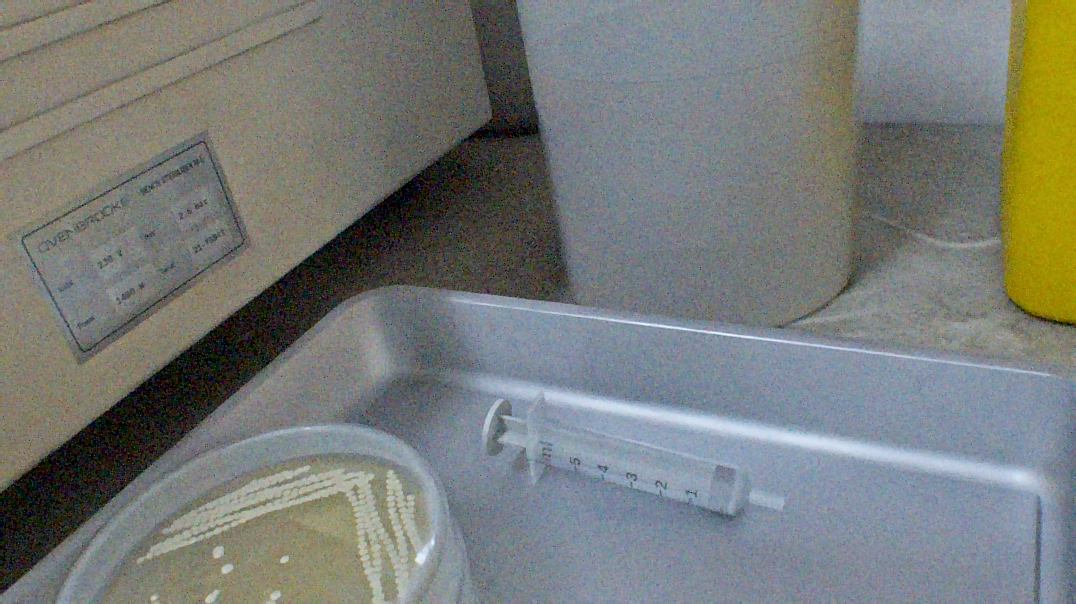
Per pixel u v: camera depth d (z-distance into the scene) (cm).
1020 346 27.4
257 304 39.9
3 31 23.7
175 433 31.8
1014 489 22.1
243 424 26.6
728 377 25.6
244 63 31.9
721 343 25.2
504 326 29.1
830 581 20.5
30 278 25.5
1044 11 23.0
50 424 26.6
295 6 33.8
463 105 45.3
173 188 29.7
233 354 36.2
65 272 26.5
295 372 28.4
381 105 39.3
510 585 22.2
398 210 46.7
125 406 34.2
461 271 39.1
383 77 39.2
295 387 28.4
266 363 35.1
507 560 23.0
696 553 22.1
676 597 21.0
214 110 30.9
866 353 23.1
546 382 29.3
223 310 32.4
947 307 30.0
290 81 34.1
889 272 32.6
